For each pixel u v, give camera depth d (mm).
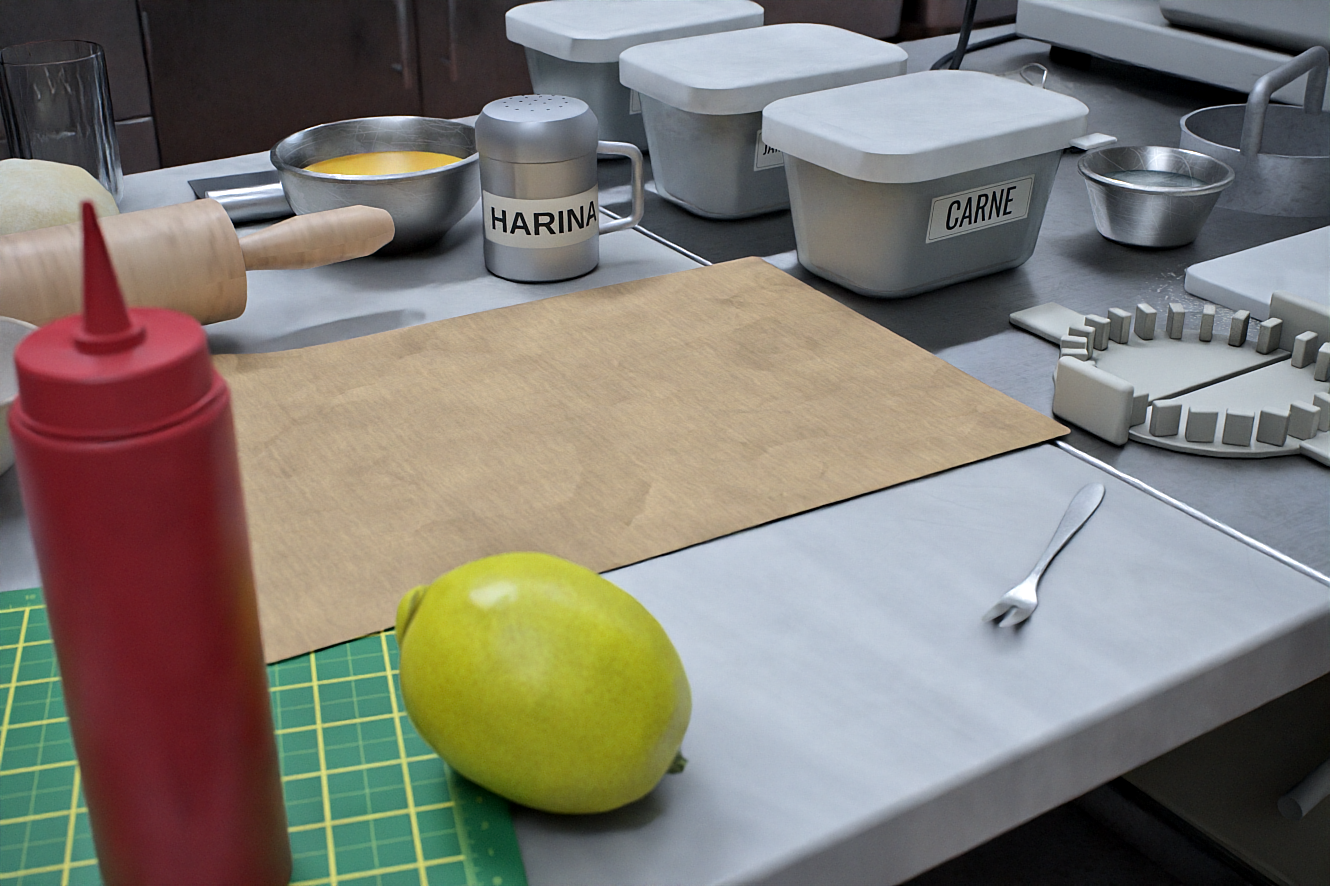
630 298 887
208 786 429
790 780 518
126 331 391
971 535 657
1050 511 674
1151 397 763
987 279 914
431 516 670
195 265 789
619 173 1098
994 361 812
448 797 507
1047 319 845
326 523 665
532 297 895
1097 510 674
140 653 405
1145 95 1267
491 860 481
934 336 841
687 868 482
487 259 925
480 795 508
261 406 769
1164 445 723
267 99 2158
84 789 439
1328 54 1064
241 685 427
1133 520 666
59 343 394
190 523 397
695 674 571
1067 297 888
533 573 487
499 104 899
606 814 504
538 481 699
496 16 2295
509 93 2352
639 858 486
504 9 2298
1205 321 817
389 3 2201
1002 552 644
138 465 383
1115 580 625
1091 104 1245
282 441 736
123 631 402
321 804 505
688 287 902
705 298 887
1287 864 1064
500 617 473
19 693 559
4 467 663
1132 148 994
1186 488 691
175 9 2049
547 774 470
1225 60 1210
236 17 2095
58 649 415
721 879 478
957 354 820
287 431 745
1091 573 630
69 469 382
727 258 948
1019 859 1059
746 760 528
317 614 600
